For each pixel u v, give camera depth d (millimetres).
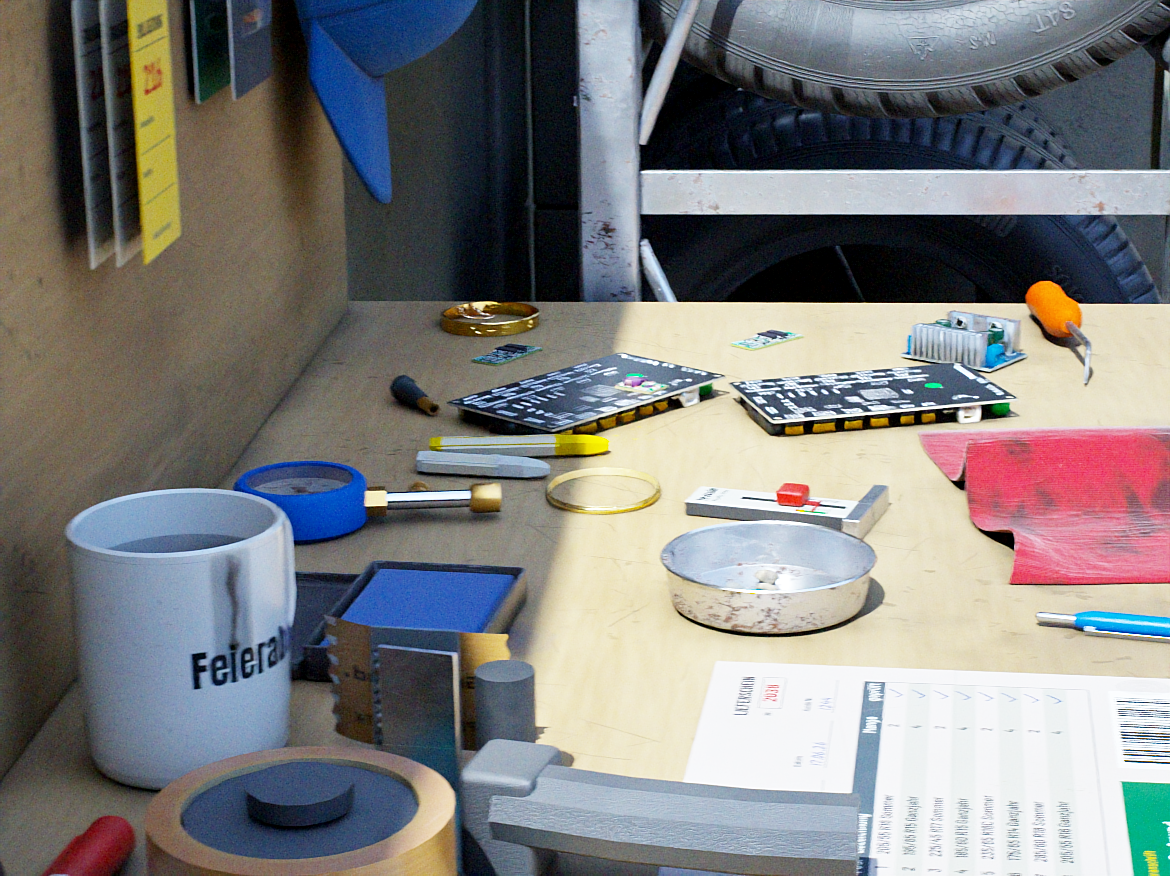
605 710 996
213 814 789
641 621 1093
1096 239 2636
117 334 1094
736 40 1714
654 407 1426
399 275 2401
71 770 947
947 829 885
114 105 999
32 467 972
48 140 989
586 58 1670
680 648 1061
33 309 972
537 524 1225
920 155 2626
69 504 1022
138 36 992
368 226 2221
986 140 2629
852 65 1709
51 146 994
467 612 1067
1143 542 1179
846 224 2677
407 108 2442
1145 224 3484
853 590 1078
